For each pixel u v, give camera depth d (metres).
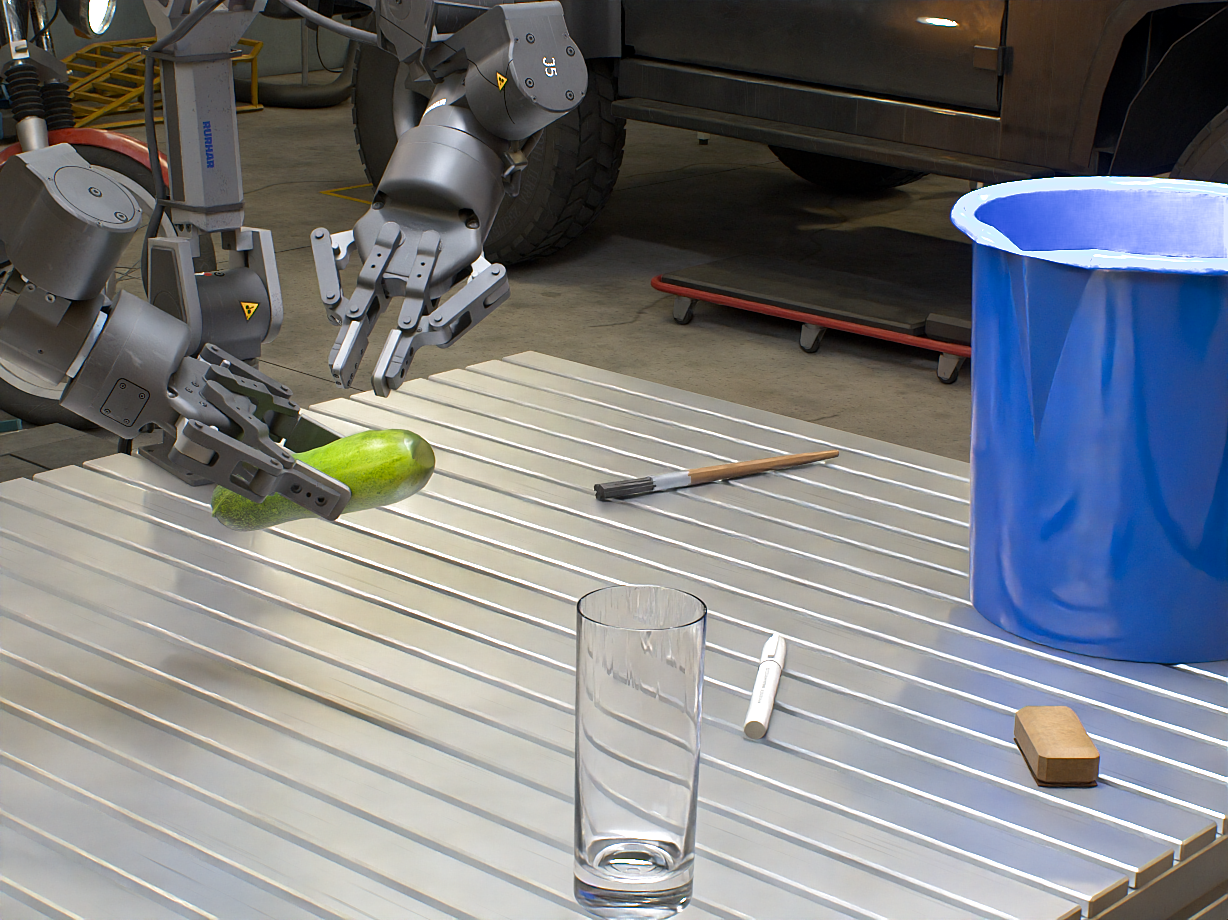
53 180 1.402
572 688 1.565
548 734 1.496
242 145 8.385
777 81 6.032
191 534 1.829
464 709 1.533
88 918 1.263
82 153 5.233
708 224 7.376
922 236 7.296
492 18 1.582
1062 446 1.606
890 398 5.640
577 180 6.452
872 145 5.755
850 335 6.172
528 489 1.943
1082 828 1.393
